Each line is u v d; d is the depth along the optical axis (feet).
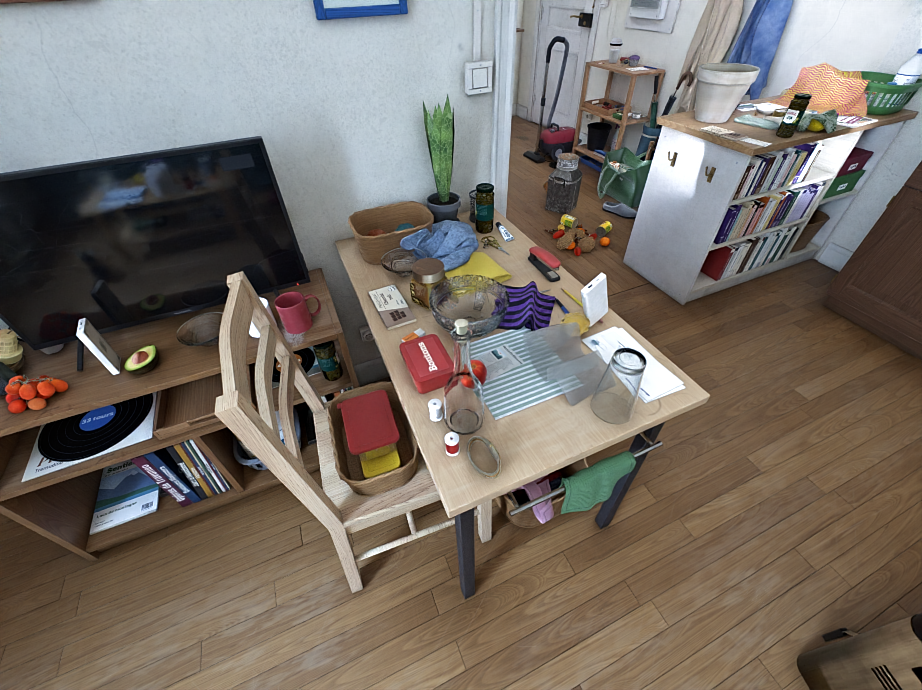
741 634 3.811
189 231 3.431
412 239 4.128
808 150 6.151
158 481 4.233
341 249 4.481
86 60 2.978
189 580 4.274
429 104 4.125
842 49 7.099
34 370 3.589
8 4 2.680
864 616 3.888
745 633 3.815
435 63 3.915
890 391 5.855
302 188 4.134
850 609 3.932
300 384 3.692
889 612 3.905
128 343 3.820
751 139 5.703
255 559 4.409
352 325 5.477
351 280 4.035
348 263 4.265
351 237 4.681
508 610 4.000
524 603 4.040
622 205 9.956
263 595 4.153
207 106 3.422
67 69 2.968
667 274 7.533
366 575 4.264
